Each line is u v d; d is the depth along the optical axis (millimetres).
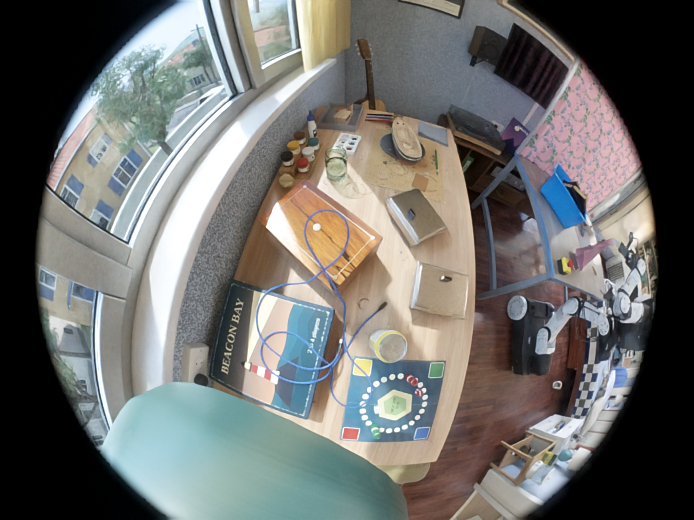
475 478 616
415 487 681
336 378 396
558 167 557
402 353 315
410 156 519
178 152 266
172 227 262
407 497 633
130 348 177
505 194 1240
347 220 410
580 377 585
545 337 776
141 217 215
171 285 227
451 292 396
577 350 801
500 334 1104
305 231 397
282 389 332
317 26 284
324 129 663
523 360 872
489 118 970
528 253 1326
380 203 543
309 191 435
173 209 275
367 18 465
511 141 908
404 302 455
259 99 409
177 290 233
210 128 309
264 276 470
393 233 513
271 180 592
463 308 384
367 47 654
